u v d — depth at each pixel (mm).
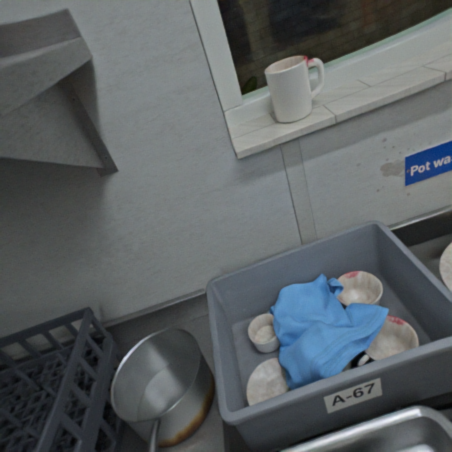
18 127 413
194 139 636
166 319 840
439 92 658
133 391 704
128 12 524
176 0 524
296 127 641
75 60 466
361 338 594
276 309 716
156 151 638
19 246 704
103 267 759
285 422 533
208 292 703
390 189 758
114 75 564
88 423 585
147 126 613
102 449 663
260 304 781
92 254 737
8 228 680
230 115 741
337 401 527
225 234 759
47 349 834
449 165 743
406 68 697
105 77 564
